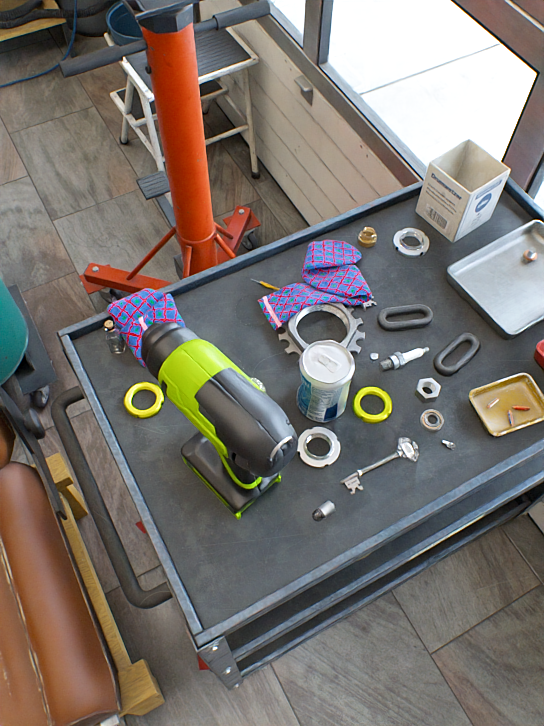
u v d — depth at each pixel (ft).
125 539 5.414
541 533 5.468
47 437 5.881
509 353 3.106
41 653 3.398
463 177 3.527
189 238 5.155
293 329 3.075
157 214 7.278
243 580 2.558
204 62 6.186
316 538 2.645
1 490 3.941
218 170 7.642
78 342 3.118
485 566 5.326
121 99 7.110
